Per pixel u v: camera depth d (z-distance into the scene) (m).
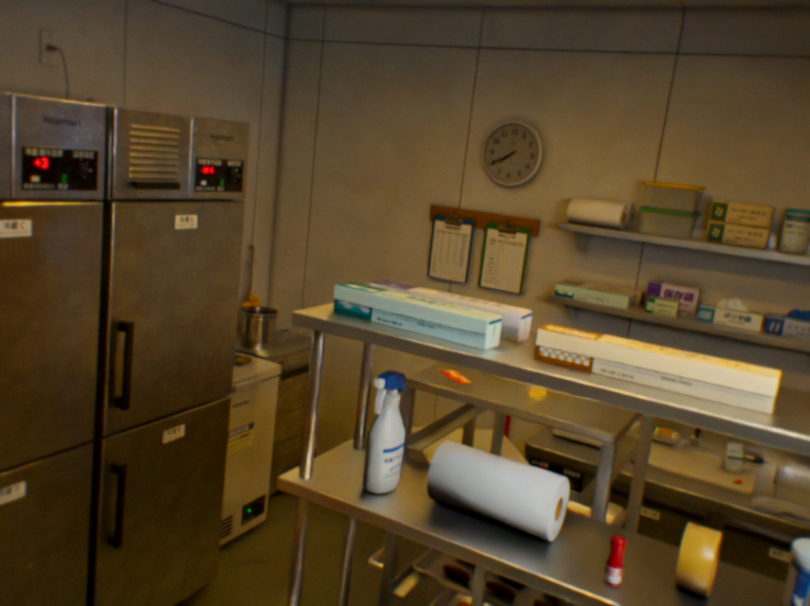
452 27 3.823
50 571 2.534
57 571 2.558
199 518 3.123
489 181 3.816
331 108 4.212
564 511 1.394
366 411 1.639
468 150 3.852
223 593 3.367
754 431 1.067
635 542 1.390
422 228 4.025
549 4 3.514
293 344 4.167
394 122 4.035
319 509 4.185
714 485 3.008
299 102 4.309
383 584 1.768
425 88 3.928
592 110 3.540
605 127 3.520
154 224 2.632
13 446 2.327
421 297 1.452
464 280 3.900
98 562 2.704
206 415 3.040
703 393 1.155
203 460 3.076
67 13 3.136
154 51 3.536
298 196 4.385
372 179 4.138
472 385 1.679
